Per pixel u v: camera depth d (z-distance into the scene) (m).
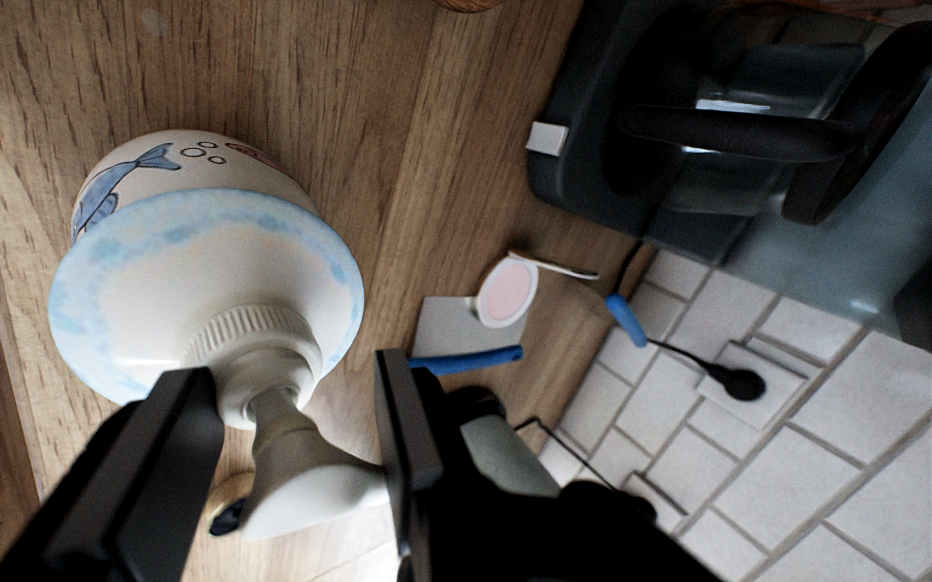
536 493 0.308
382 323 0.271
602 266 0.436
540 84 0.245
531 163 0.264
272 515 0.057
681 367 0.478
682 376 0.477
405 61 0.188
